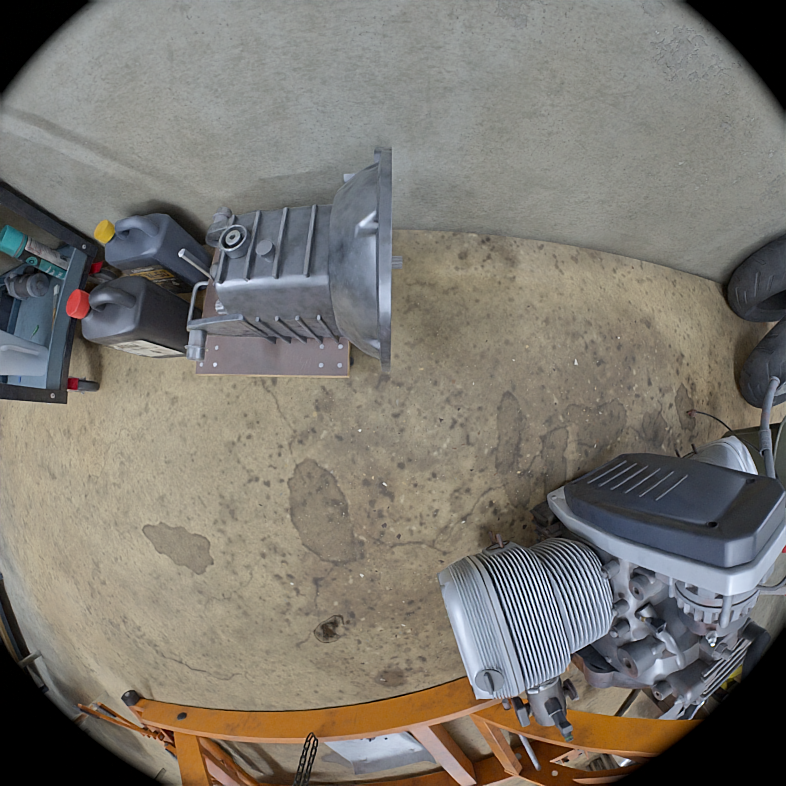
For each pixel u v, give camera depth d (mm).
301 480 574
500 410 592
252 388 604
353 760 413
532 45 195
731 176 253
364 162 440
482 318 622
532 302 627
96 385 578
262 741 345
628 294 631
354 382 604
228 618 516
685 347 607
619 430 578
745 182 245
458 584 325
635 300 629
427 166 447
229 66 222
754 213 298
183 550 544
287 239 329
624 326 618
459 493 567
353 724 395
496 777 313
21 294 438
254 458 582
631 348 609
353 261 286
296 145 389
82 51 108
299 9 164
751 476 173
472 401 596
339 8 169
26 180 245
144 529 550
